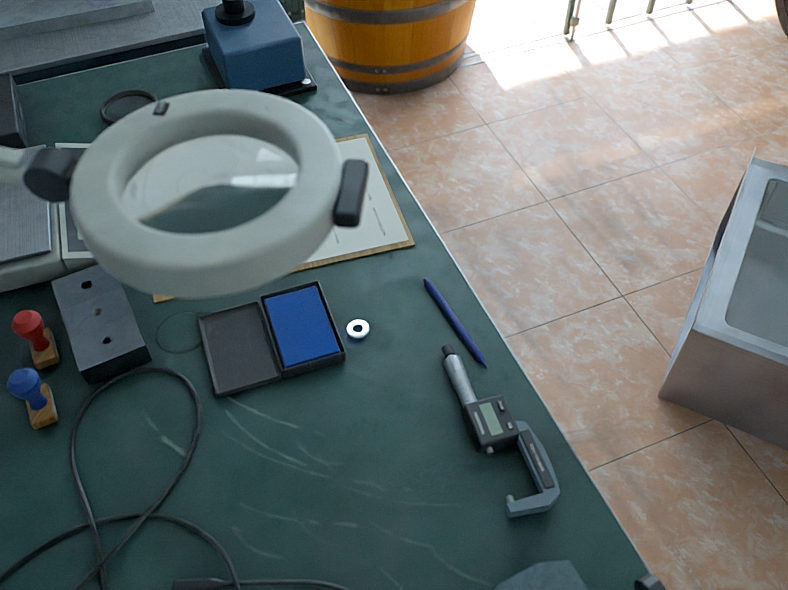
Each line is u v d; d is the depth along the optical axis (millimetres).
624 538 674
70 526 685
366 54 2388
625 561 660
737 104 2488
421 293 861
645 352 1844
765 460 1654
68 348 815
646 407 1743
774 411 1602
